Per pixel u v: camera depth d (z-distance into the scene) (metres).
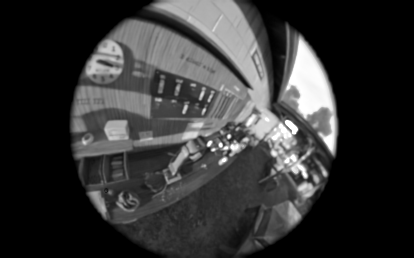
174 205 0.924
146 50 0.219
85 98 0.134
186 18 0.228
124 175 0.392
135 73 0.260
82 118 0.152
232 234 0.709
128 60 0.201
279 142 5.760
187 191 0.547
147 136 0.557
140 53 0.213
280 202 1.468
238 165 2.289
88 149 0.163
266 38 0.536
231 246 0.500
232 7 0.205
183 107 0.578
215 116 0.903
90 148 0.174
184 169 0.699
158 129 0.587
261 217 0.692
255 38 0.505
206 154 0.973
